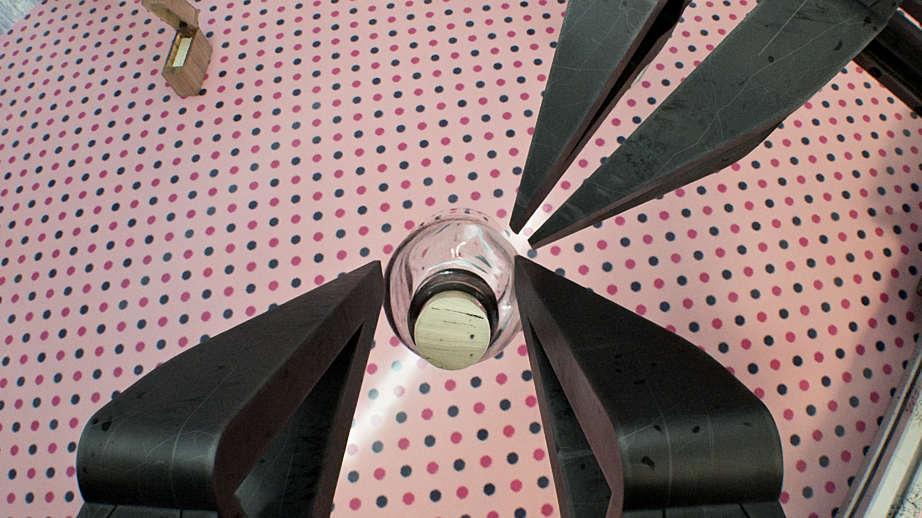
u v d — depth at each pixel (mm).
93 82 432
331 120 404
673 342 80
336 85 415
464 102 404
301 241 370
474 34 428
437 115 401
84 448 63
